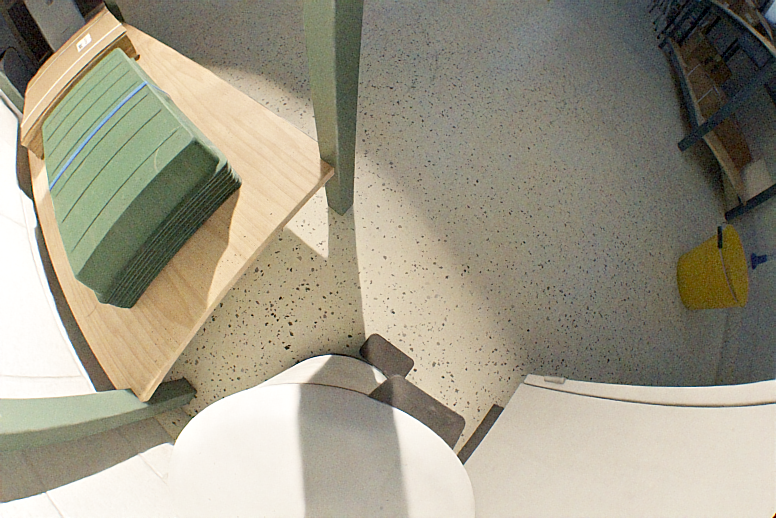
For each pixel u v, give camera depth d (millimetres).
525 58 870
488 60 828
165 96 376
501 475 306
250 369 488
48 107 316
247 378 481
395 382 188
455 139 696
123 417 237
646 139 856
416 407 184
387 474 147
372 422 167
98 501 110
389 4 887
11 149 304
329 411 166
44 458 83
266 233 390
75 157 266
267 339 510
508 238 628
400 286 570
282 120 450
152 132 290
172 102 373
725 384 491
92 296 319
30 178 386
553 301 593
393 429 167
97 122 288
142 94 309
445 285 580
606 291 617
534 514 201
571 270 622
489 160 688
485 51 845
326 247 578
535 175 693
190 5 841
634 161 791
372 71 744
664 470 111
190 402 446
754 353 401
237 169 415
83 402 180
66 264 323
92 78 317
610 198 712
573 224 663
